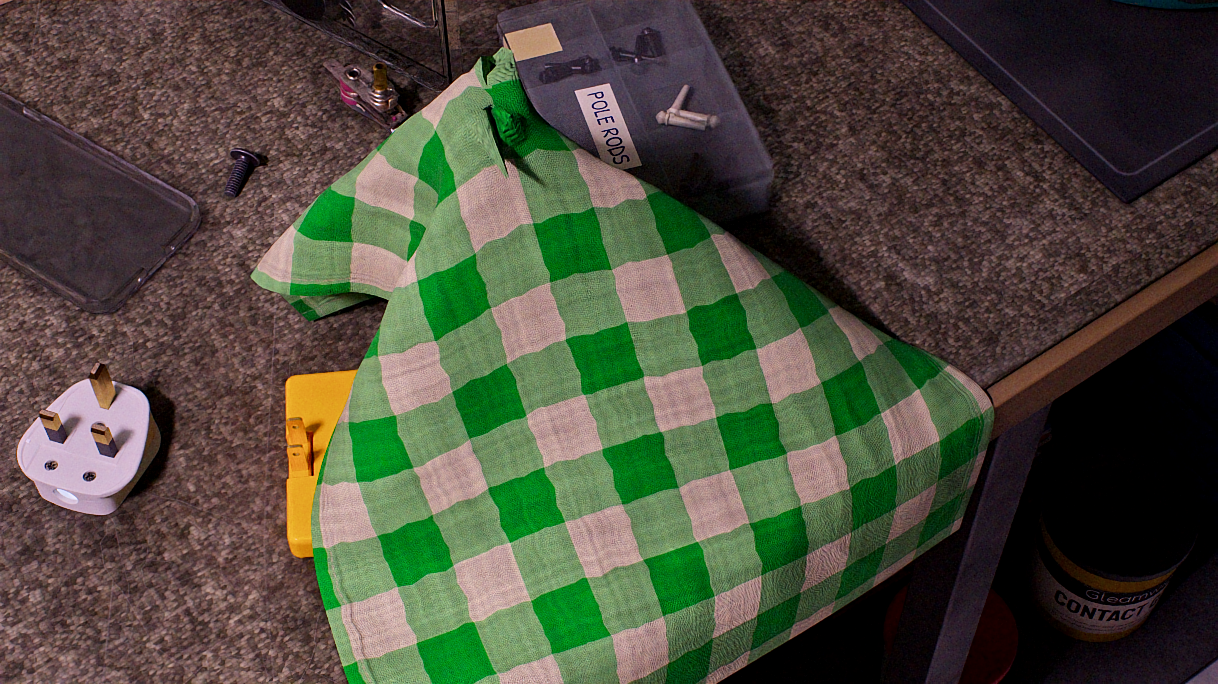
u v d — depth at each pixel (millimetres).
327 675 726
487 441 722
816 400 754
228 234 849
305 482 759
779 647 1607
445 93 669
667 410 732
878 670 1595
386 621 735
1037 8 924
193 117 889
